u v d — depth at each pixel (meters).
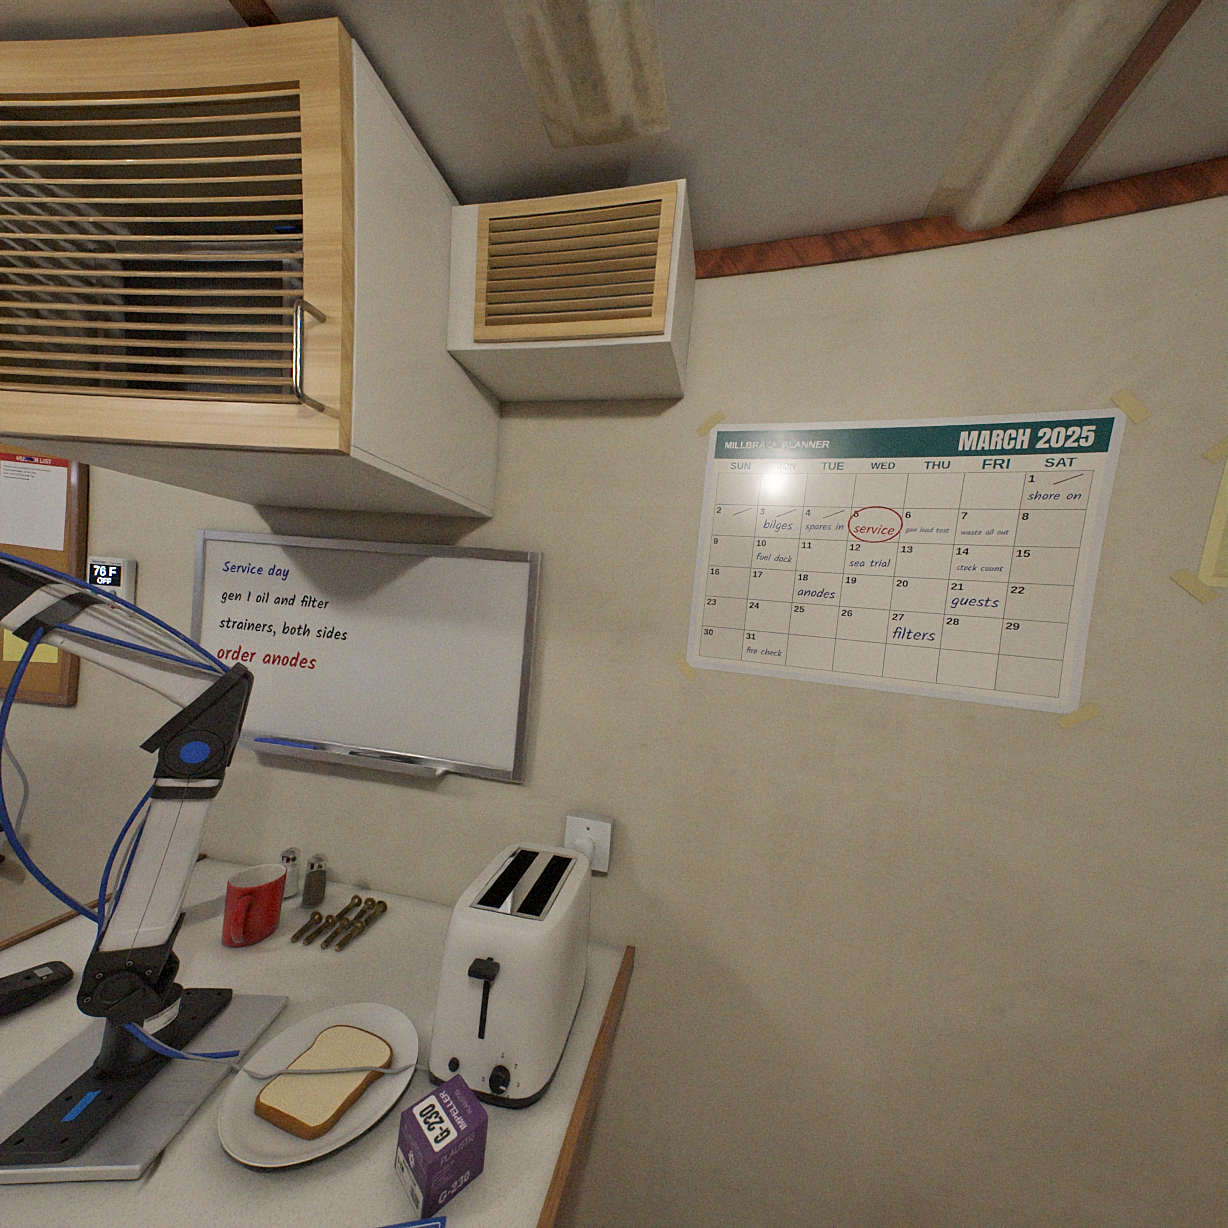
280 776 1.166
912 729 0.853
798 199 0.816
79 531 1.272
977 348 0.831
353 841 1.121
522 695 1.005
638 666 0.965
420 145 0.769
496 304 0.823
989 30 0.618
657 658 0.956
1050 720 0.811
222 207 0.932
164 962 0.708
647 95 0.683
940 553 0.841
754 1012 0.919
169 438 0.712
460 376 0.889
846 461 0.873
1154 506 0.783
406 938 0.962
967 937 0.841
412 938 0.963
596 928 0.989
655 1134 0.964
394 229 0.724
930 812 0.849
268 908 0.944
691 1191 0.950
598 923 0.988
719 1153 0.937
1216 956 0.776
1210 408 0.771
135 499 1.254
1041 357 0.813
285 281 0.819
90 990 0.663
